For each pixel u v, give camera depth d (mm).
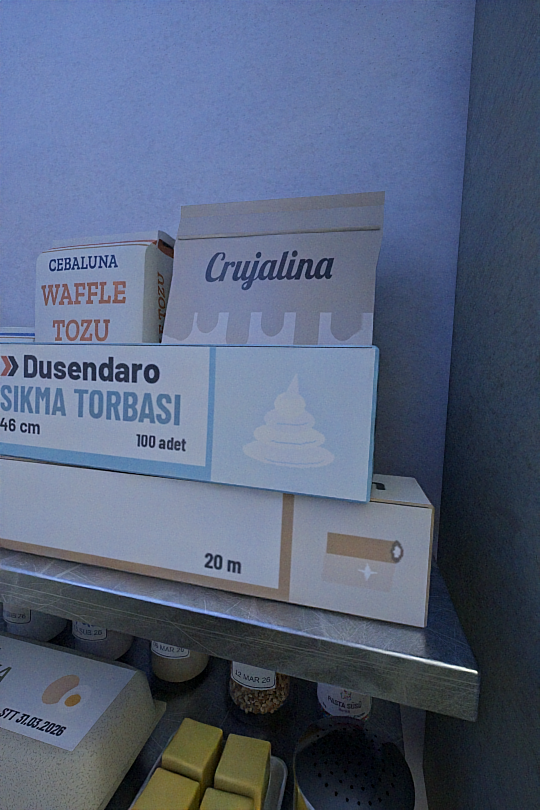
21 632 415
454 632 166
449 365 379
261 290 326
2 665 311
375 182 392
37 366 212
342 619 171
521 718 174
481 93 316
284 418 170
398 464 395
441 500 378
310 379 165
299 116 411
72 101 489
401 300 389
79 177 490
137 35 461
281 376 169
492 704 210
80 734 253
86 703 278
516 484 195
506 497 208
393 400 394
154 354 189
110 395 198
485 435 251
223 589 189
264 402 172
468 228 333
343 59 397
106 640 396
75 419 206
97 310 350
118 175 474
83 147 487
